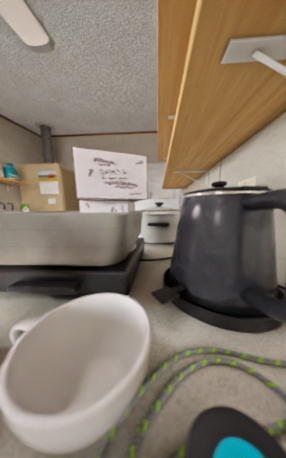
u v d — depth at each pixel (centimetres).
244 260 16.1
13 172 169.6
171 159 52.2
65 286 19.4
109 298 14.2
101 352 13.0
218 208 16.7
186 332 15.8
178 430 8.8
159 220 51.5
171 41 35.7
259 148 33.8
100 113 172.7
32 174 190.7
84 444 6.4
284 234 27.1
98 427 6.3
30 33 84.9
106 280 20.3
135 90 136.3
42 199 196.2
